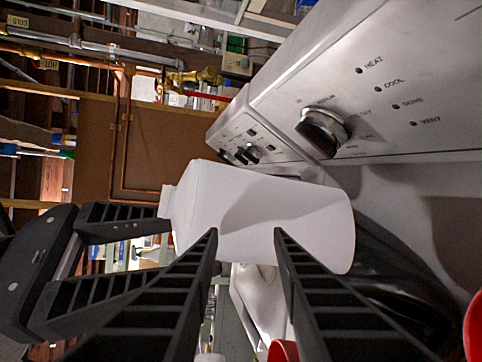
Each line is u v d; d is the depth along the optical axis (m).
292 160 0.581
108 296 0.187
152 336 0.084
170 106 1.546
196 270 0.132
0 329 0.175
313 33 0.245
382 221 0.364
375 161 0.365
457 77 0.184
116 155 1.496
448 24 0.158
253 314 0.820
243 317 0.943
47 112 2.153
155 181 1.555
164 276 0.120
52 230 0.227
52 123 2.518
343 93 0.275
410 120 0.250
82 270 3.405
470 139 0.226
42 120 2.148
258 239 0.213
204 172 0.216
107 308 0.189
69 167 2.897
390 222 0.351
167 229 0.254
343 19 0.202
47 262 0.209
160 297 0.108
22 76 1.630
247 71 0.949
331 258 0.234
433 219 0.294
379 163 0.363
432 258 0.291
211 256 0.152
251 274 0.874
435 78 0.195
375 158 0.355
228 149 0.917
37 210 2.143
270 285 0.708
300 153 0.516
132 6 1.743
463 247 0.261
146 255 1.614
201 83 4.998
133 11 5.180
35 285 0.193
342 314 0.094
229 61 0.931
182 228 0.198
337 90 0.277
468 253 0.256
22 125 1.551
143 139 1.524
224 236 0.205
